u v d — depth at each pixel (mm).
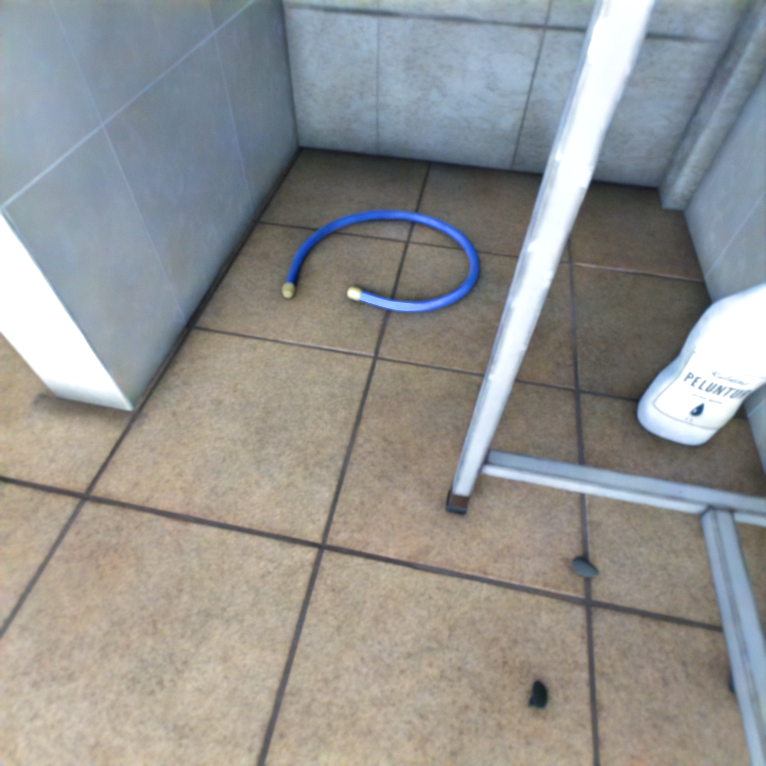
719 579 427
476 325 772
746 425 663
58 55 456
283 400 677
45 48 441
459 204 981
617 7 193
